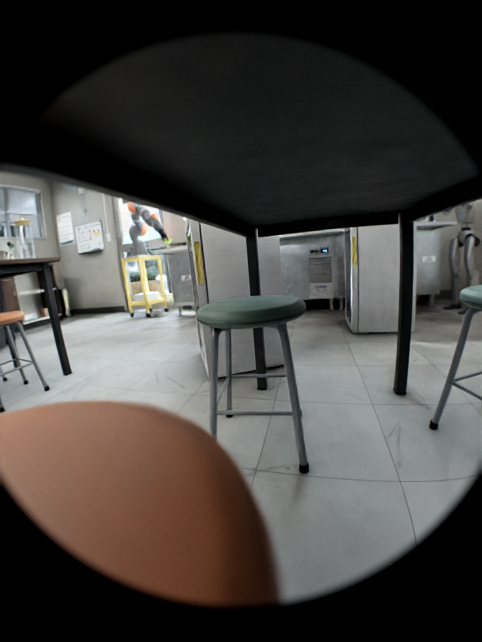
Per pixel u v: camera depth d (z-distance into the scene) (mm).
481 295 563
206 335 1283
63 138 222
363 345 1634
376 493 580
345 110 231
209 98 203
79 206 4070
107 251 4097
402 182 496
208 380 1344
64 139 223
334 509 557
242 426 930
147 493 123
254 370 1416
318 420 918
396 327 1781
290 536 505
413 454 683
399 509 520
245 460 759
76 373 1599
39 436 174
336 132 281
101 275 4239
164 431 176
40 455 153
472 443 659
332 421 902
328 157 360
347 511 546
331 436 823
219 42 136
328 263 2739
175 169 362
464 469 574
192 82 178
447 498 505
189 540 96
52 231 4283
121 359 1813
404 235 883
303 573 418
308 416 950
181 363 1629
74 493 123
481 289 619
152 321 3163
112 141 253
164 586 76
